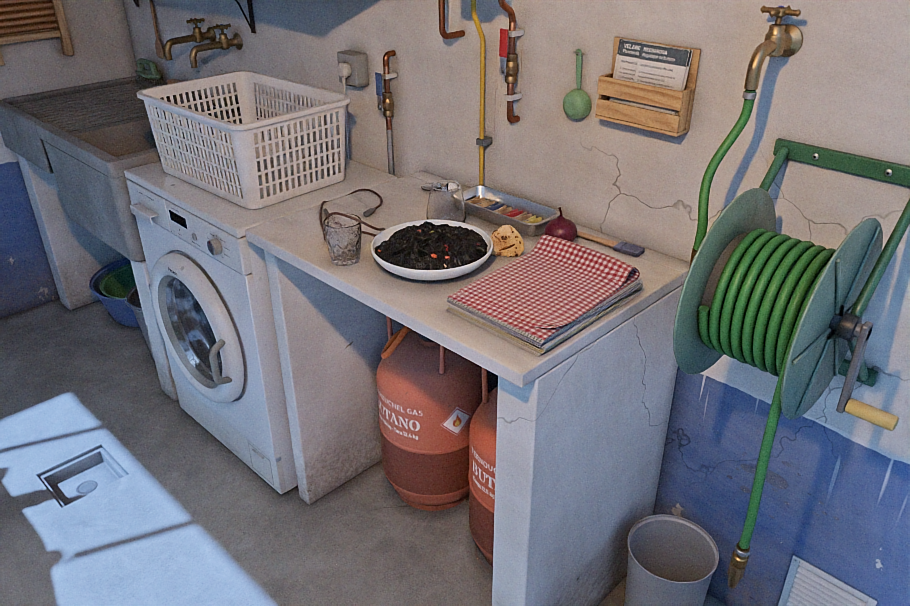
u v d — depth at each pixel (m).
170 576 1.959
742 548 1.358
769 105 1.361
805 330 1.098
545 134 1.747
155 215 2.070
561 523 1.552
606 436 1.562
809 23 1.266
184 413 2.553
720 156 1.298
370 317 2.086
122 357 2.851
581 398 1.423
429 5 1.859
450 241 1.572
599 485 1.624
